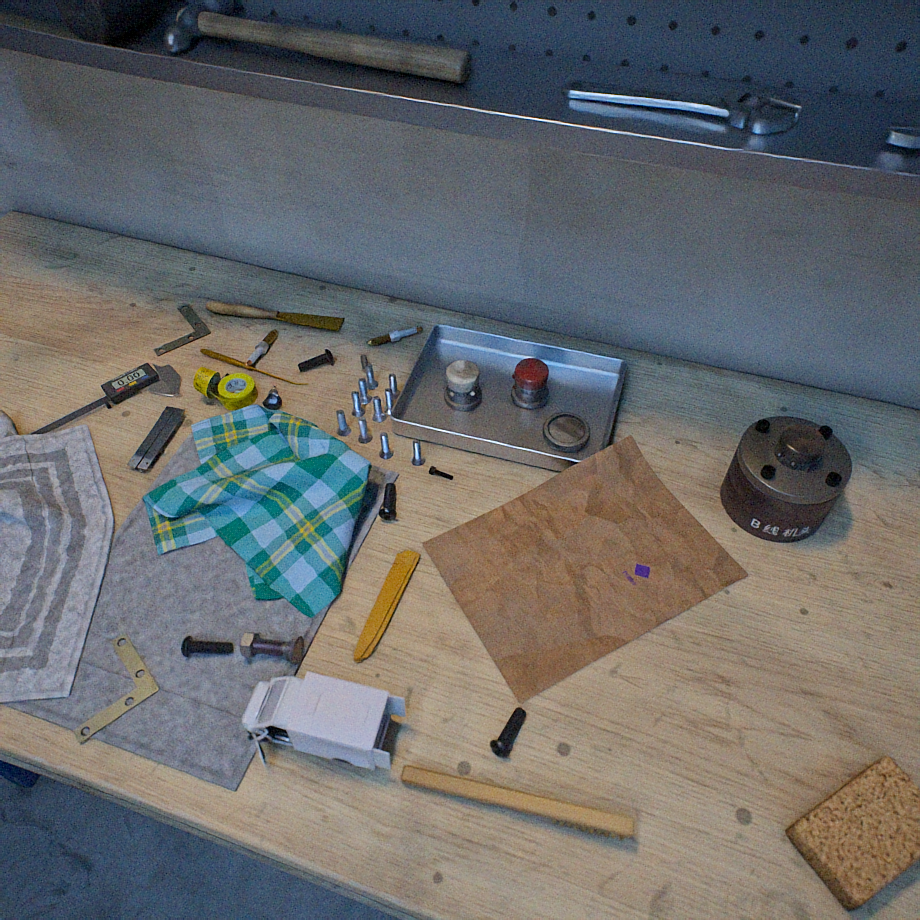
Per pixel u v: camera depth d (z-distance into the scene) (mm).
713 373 988
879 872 605
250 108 947
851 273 846
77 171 1130
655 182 842
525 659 744
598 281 962
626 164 837
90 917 1375
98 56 770
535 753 690
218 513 851
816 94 704
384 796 670
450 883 627
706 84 721
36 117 1079
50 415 959
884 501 858
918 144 632
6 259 1159
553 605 780
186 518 850
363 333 1048
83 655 753
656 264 917
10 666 743
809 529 813
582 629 763
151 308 1085
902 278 831
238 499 835
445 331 1019
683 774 678
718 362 995
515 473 890
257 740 667
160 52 778
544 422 936
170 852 1433
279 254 1116
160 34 804
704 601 783
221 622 772
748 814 657
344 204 1007
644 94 692
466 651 752
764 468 774
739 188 816
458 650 752
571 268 961
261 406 922
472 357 1011
